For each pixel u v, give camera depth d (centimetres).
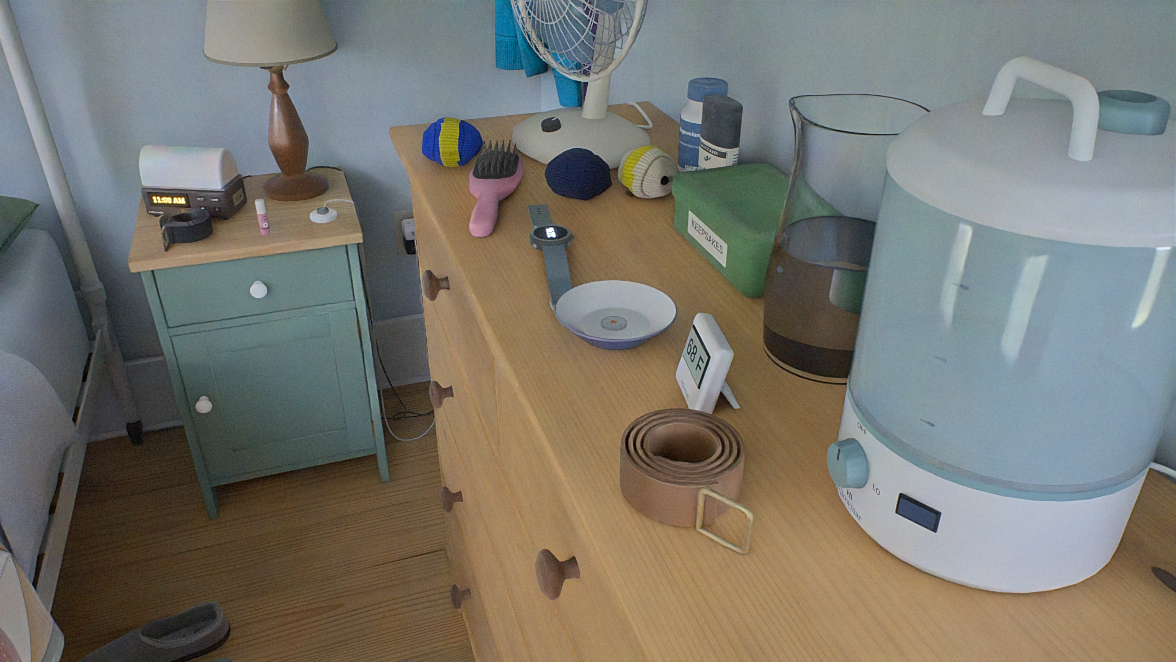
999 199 44.4
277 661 164.1
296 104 199.3
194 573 182.4
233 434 188.4
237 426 187.8
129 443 218.3
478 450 113.7
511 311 85.1
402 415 227.8
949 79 84.9
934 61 86.4
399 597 176.7
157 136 193.5
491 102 213.2
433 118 210.5
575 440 68.2
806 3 104.9
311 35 171.1
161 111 191.4
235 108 195.7
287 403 189.0
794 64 109.3
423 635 168.9
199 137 196.2
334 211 179.9
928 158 48.0
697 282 90.1
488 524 115.9
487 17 203.5
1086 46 70.5
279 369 184.6
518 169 112.2
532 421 70.7
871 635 52.7
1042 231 43.4
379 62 200.7
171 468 210.3
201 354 176.9
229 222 177.8
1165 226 42.4
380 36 198.1
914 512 54.0
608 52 118.2
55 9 177.0
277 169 204.7
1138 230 42.4
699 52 132.9
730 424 70.0
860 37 96.5
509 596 109.5
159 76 188.1
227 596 177.2
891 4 91.0
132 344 213.5
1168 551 58.7
